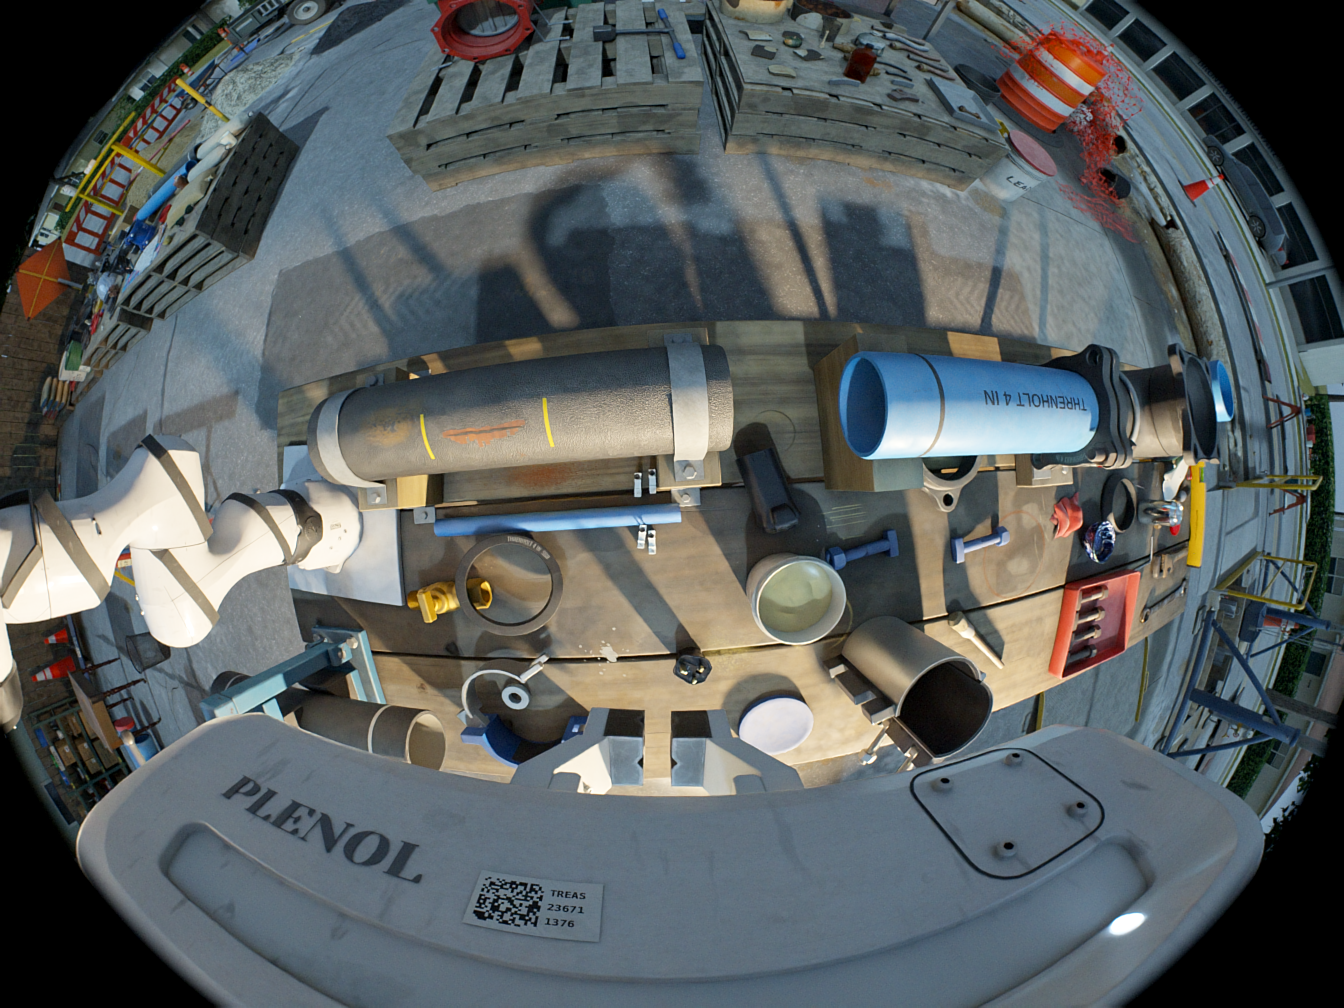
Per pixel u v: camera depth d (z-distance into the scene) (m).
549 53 0.888
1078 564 0.628
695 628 0.615
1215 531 1.455
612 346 0.597
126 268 0.723
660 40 0.925
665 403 0.389
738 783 0.071
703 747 0.091
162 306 1.162
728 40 0.917
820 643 0.620
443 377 0.400
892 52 0.914
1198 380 0.279
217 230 0.975
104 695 0.843
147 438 0.208
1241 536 1.458
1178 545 0.640
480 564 0.605
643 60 0.899
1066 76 0.700
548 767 0.074
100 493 0.148
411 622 0.607
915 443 0.381
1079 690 1.432
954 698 0.518
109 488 0.160
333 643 0.565
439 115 0.894
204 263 1.166
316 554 0.504
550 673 0.614
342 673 0.555
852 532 0.614
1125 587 0.628
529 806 0.053
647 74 0.904
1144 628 0.644
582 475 0.603
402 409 0.383
